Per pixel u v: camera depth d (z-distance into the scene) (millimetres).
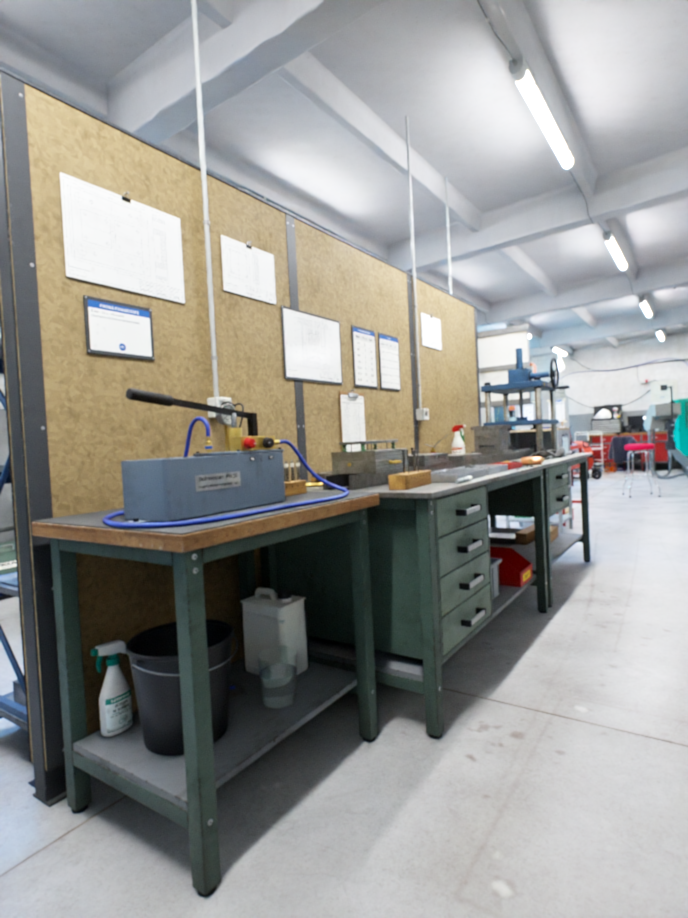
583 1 2557
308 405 2465
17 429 1457
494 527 4148
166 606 1795
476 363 4282
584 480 3865
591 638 2463
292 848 1273
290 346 2359
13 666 1648
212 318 1969
